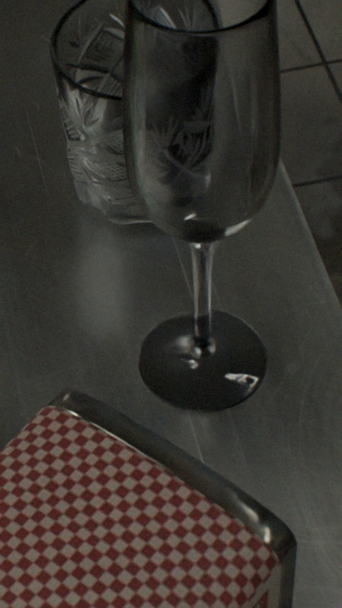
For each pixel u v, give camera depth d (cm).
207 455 66.0
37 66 82.9
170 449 50.5
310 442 65.9
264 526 48.7
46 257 74.2
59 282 73.1
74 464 50.6
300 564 62.2
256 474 65.1
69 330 71.2
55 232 75.1
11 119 80.5
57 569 48.0
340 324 69.7
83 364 69.8
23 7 86.2
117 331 70.8
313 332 69.6
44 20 85.3
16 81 82.3
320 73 198.1
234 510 49.0
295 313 70.4
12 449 51.7
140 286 72.4
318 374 68.1
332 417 66.6
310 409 67.0
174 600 47.2
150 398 68.2
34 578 47.9
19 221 75.8
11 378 69.7
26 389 69.3
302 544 62.8
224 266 72.6
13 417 68.4
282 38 203.0
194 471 49.9
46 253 74.3
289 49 201.5
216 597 47.4
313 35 202.8
